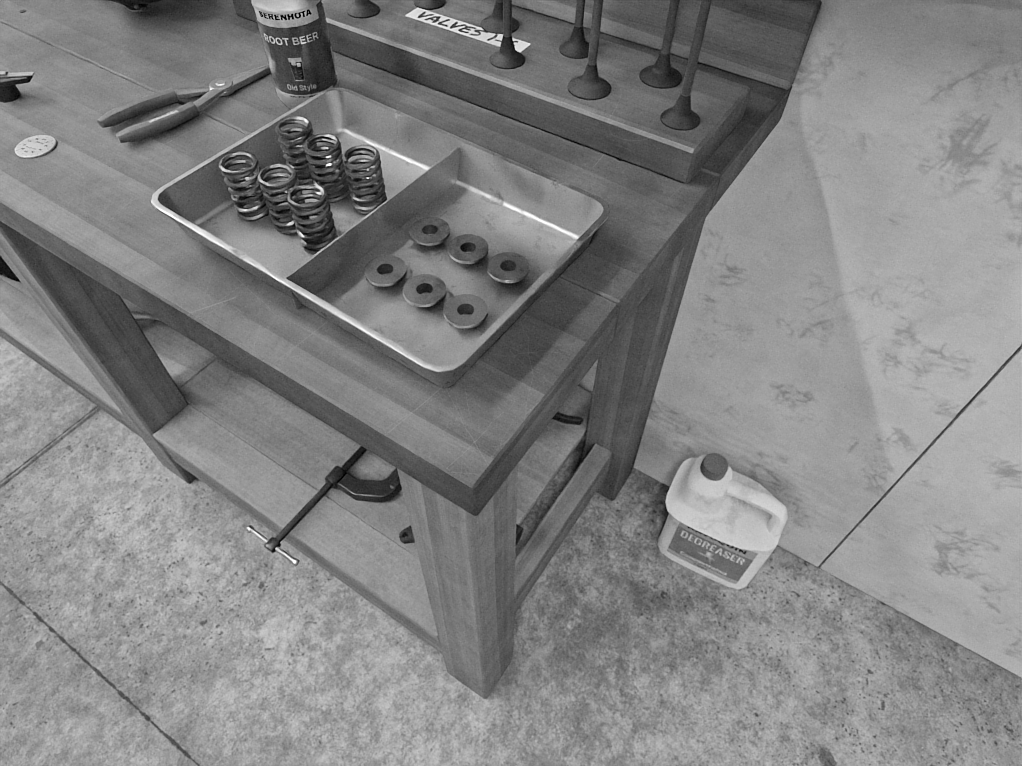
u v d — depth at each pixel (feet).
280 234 1.992
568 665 4.098
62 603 4.305
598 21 2.080
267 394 4.496
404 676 4.053
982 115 2.258
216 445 4.253
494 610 3.043
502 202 2.080
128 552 4.514
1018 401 2.874
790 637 4.207
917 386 3.106
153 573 4.428
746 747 3.835
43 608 4.285
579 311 1.817
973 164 2.371
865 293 2.939
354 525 3.931
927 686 4.039
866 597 4.363
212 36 2.718
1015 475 3.129
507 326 1.742
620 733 3.875
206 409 4.419
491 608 2.971
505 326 1.722
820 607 4.321
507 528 2.575
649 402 4.124
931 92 2.297
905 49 2.256
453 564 2.523
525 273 1.843
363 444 1.707
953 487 3.381
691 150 2.062
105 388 4.133
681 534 4.199
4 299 5.006
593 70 2.198
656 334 3.377
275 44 2.184
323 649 4.145
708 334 3.623
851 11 2.270
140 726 3.880
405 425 1.592
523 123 2.358
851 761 3.796
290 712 3.930
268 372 1.748
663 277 3.090
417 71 2.465
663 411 4.284
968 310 2.732
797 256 3.005
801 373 3.441
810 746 3.841
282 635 4.194
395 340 1.746
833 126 2.550
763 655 4.140
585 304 1.833
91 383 4.542
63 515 4.674
